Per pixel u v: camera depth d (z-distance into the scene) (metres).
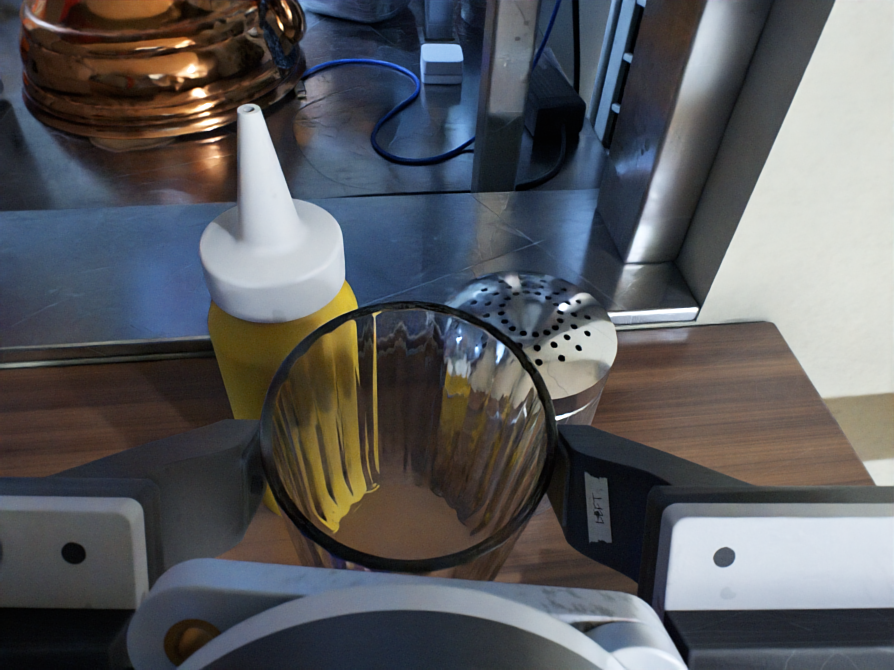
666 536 0.087
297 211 0.222
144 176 0.573
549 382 0.239
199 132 0.625
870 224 0.356
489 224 0.431
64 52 0.578
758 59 0.318
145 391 0.341
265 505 0.301
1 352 0.342
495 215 0.438
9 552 0.081
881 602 0.088
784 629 0.084
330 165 0.597
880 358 0.447
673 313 0.386
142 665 0.065
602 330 0.257
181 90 0.597
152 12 0.574
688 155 0.357
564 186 0.591
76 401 0.335
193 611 0.064
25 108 0.642
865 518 0.086
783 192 0.333
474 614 0.056
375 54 0.754
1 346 0.342
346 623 0.054
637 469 0.129
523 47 0.438
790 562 0.086
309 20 0.810
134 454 0.129
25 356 0.345
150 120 0.600
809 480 0.323
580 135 0.653
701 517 0.085
